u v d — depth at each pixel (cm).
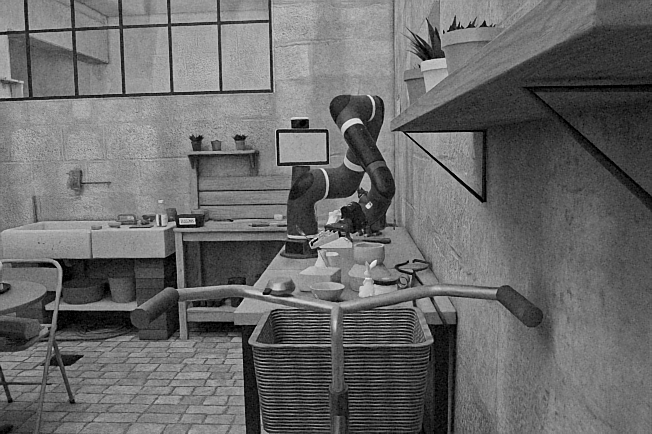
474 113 68.4
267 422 115.3
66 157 439.2
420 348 110.4
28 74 443.2
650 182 54.3
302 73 422.8
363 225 202.2
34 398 304.8
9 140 439.8
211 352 375.4
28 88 444.6
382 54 418.3
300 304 99.2
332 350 96.0
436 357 165.9
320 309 98.8
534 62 27.1
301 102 425.4
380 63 419.1
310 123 426.7
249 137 430.2
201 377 333.1
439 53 98.5
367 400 112.9
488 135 121.0
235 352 374.6
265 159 431.6
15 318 270.7
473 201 138.9
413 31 276.1
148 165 436.7
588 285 69.2
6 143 440.2
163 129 432.8
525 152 95.2
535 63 27.4
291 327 137.7
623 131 59.5
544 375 86.6
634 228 57.7
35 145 439.2
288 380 112.9
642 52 24.2
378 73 419.9
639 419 56.2
